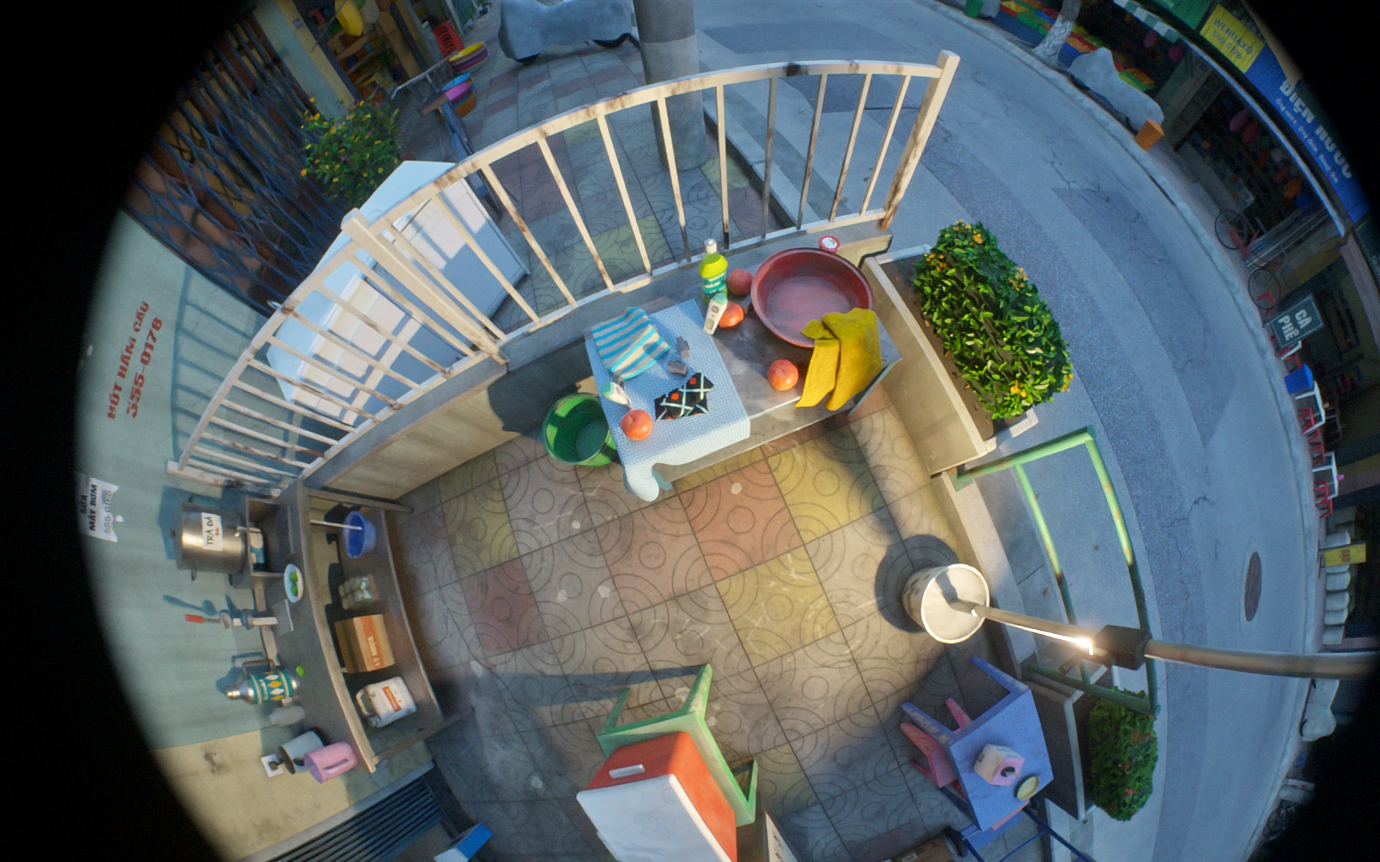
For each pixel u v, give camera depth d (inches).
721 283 41.56
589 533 60.23
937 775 40.81
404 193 40.07
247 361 17.74
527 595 57.32
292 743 16.67
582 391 60.88
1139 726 25.79
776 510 61.44
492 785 46.67
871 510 61.43
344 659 37.45
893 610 57.32
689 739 37.05
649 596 57.89
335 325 35.75
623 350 41.58
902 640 56.01
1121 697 27.81
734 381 42.29
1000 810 33.06
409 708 40.96
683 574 58.85
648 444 40.41
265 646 23.11
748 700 53.74
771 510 61.44
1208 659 10.02
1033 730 36.62
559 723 51.64
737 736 52.05
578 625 56.38
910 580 56.97
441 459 57.53
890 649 55.67
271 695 18.47
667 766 29.58
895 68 24.76
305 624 27.28
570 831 45.06
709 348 43.18
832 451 63.85
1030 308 35.48
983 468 50.00
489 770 47.65
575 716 52.17
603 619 56.77
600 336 43.32
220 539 18.01
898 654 55.42
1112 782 26.57
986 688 53.07
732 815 33.71
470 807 44.28
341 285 35.07
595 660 54.96
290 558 29.45
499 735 50.08
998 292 36.44
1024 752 35.72
